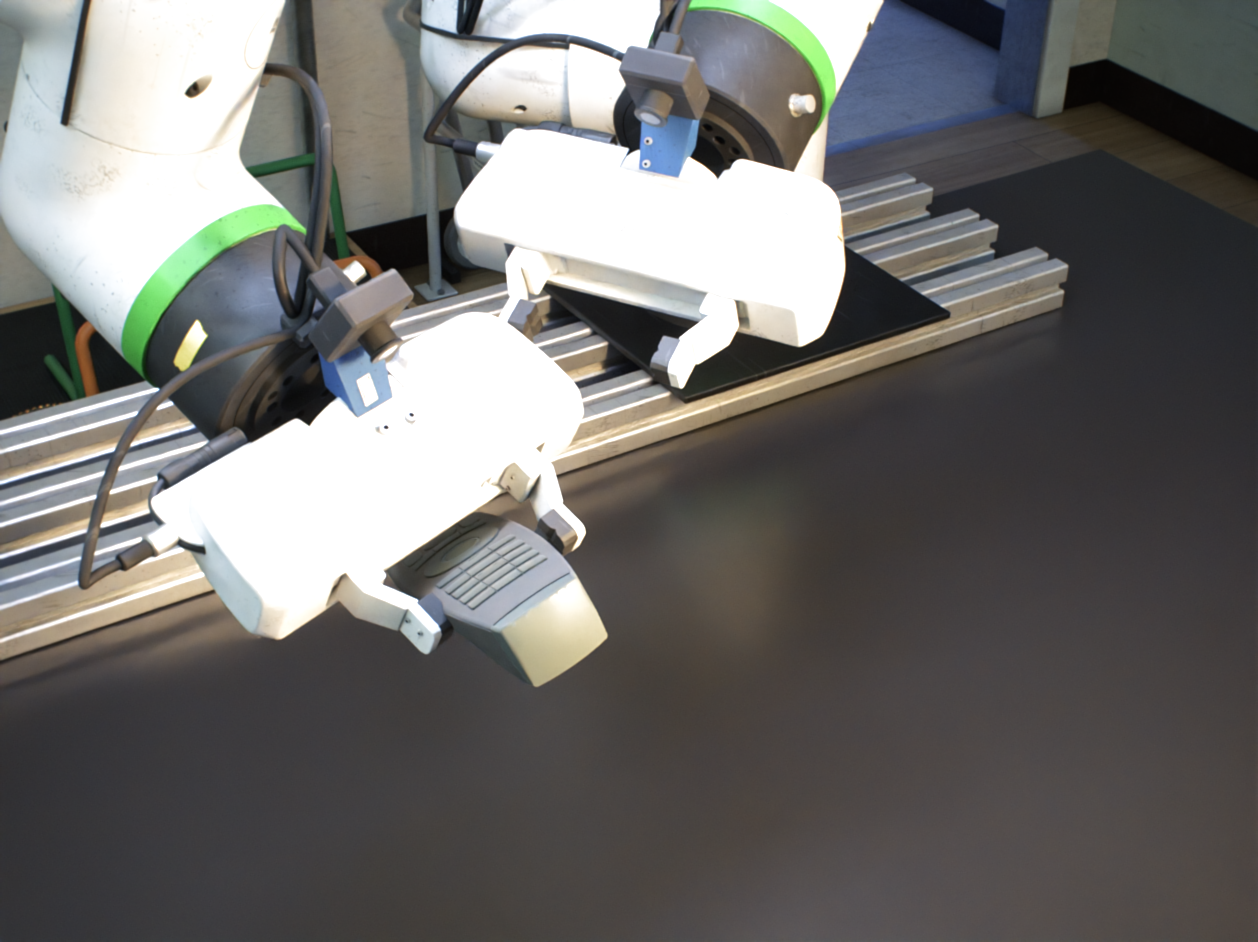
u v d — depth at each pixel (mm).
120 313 853
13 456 1289
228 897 1000
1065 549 1279
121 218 847
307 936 979
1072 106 4146
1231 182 3840
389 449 844
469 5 1333
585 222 942
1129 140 4008
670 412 1383
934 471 1357
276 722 1117
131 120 815
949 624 1208
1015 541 1286
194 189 854
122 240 846
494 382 887
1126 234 1684
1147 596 1237
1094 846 1044
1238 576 1257
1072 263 1634
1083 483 1347
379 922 988
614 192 955
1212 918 1001
